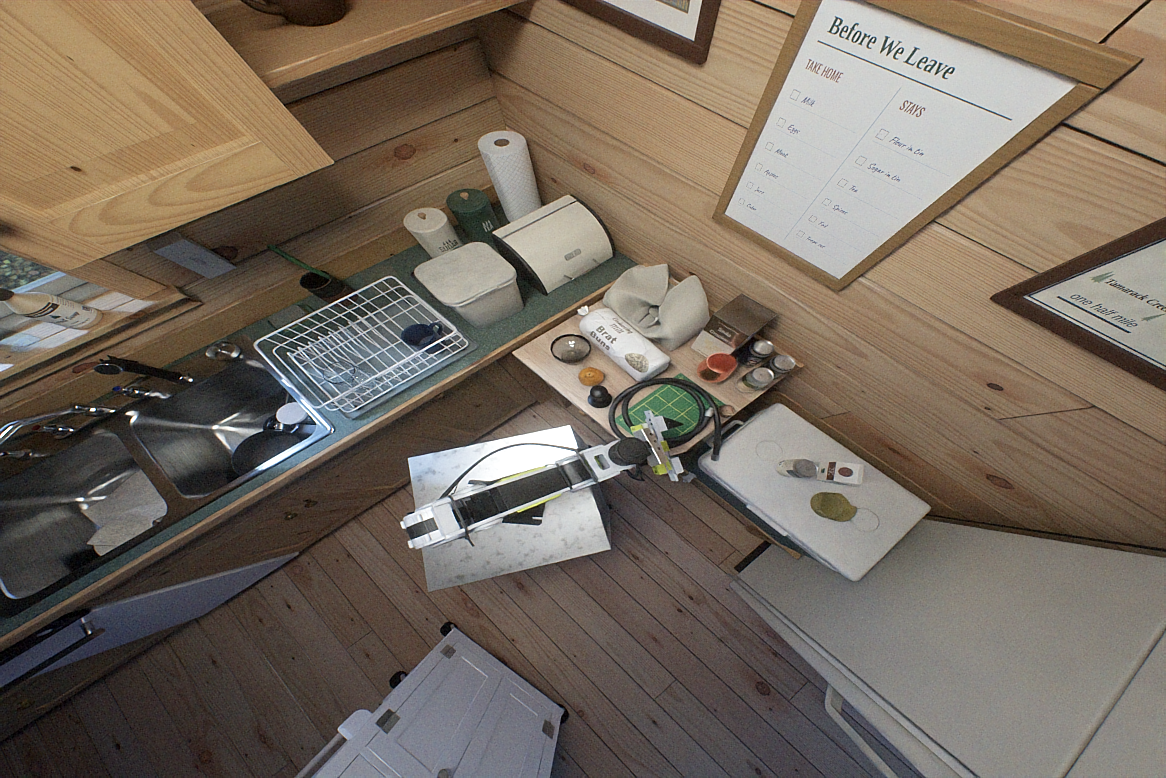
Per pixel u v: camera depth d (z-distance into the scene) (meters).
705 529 1.669
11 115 0.393
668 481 1.749
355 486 1.306
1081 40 0.312
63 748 1.367
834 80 0.447
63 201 0.470
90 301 0.828
